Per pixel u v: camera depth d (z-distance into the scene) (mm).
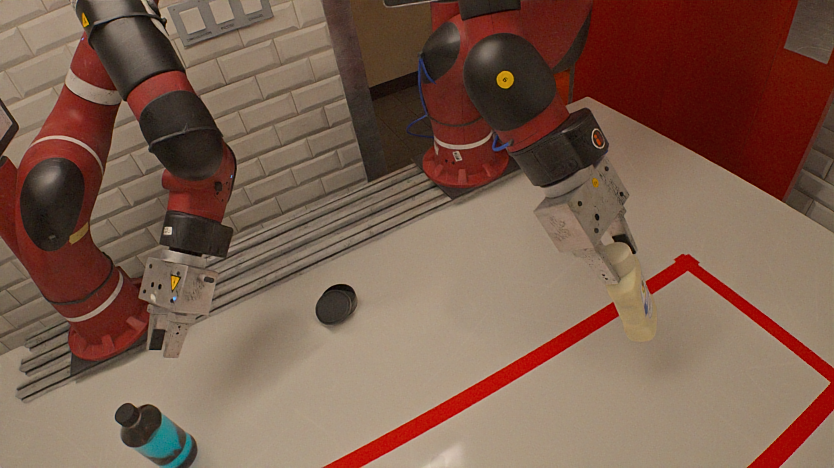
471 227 972
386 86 3021
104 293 783
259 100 1167
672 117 1366
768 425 573
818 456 526
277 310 881
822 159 1134
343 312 823
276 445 676
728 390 623
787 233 817
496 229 955
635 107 1494
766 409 590
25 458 698
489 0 576
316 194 1420
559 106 490
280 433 690
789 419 572
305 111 1244
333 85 1236
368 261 943
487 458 618
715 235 846
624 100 1527
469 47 625
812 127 971
